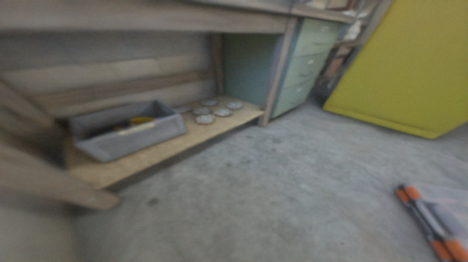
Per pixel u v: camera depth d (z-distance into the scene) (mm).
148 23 342
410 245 543
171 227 581
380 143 1050
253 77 1067
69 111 774
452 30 778
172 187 729
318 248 531
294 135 1116
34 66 611
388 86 1067
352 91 1228
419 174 821
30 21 243
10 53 556
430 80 925
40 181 397
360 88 1181
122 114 796
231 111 1021
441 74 884
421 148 1010
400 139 1094
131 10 311
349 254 518
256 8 452
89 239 544
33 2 235
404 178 797
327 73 2166
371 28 1972
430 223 562
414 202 630
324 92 1944
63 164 843
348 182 770
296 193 712
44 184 408
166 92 1061
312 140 1067
